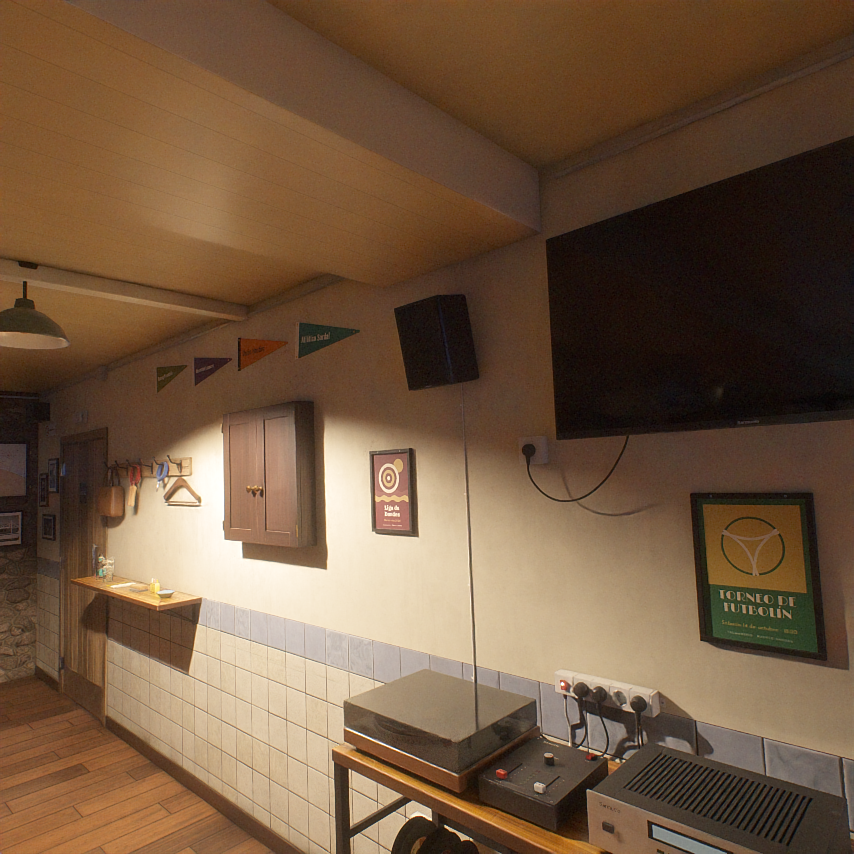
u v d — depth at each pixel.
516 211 1.728
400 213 1.644
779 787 1.193
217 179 1.420
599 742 1.647
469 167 1.579
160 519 3.645
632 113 1.557
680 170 1.540
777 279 1.281
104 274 2.466
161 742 3.546
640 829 1.127
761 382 1.297
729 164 1.458
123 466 4.025
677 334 1.423
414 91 1.433
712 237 1.375
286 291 2.771
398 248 1.900
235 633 2.998
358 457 2.384
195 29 1.032
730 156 1.457
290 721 2.652
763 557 1.375
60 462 4.999
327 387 2.537
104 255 2.261
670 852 1.088
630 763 1.311
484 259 1.973
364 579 2.338
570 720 1.710
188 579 3.367
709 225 1.380
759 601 1.378
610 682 1.608
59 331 2.306
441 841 1.642
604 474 1.660
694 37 1.286
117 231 2.049
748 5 1.201
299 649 2.621
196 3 1.037
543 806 1.269
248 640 2.912
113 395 4.244
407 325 1.914
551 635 1.760
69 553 4.817
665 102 1.515
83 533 4.601
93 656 4.375
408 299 2.214
